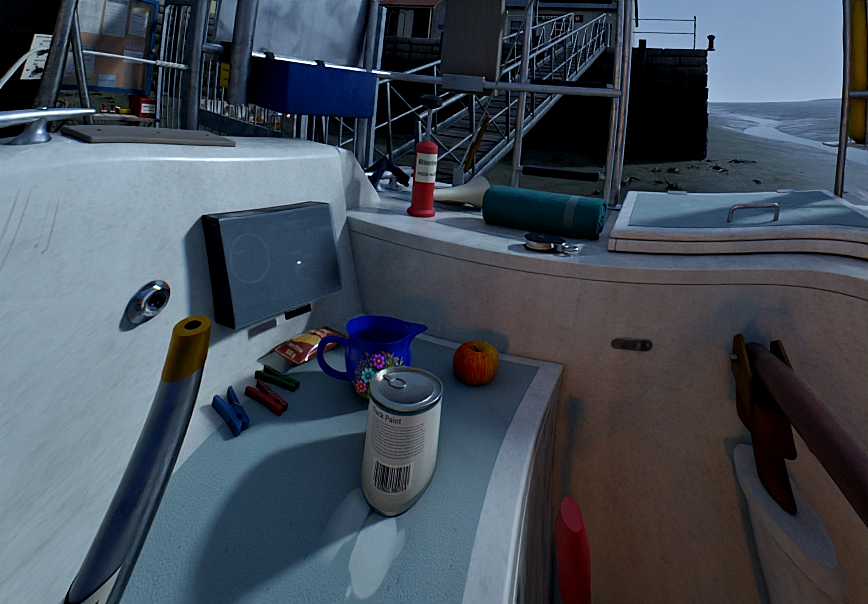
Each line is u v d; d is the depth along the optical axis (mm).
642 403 610
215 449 445
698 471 571
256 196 683
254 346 573
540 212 881
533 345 698
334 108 947
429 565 370
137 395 451
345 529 386
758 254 669
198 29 821
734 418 566
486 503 408
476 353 604
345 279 807
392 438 404
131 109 2937
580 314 687
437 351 694
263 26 980
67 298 414
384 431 408
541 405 544
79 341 419
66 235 418
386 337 607
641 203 973
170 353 328
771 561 497
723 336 594
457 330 748
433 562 371
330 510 397
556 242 767
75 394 418
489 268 758
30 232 399
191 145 613
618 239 767
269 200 706
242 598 362
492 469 437
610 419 620
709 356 594
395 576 365
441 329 758
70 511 422
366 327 598
